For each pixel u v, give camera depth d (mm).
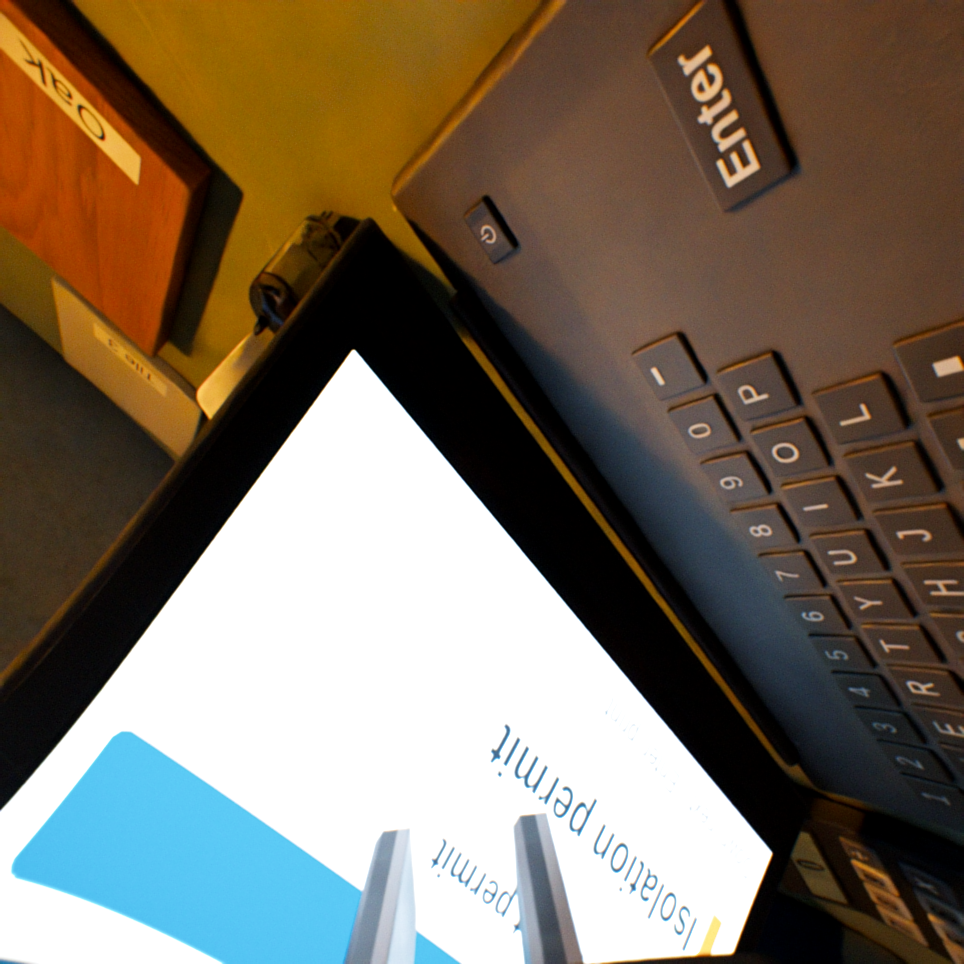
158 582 167
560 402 216
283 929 190
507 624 222
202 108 226
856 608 213
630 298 173
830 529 196
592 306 181
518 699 226
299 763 189
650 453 211
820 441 176
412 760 207
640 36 130
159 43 216
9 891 159
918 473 167
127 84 233
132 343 377
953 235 130
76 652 160
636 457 216
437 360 201
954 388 148
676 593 255
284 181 230
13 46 233
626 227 160
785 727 294
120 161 246
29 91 246
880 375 153
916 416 158
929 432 160
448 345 203
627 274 169
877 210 132
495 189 171
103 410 514
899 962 457
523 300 192
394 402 195
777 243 145
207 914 179
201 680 173
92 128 241
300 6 180
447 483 206
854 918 459
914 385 151
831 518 191
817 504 190
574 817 243
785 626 241
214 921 180
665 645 262
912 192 128
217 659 175
